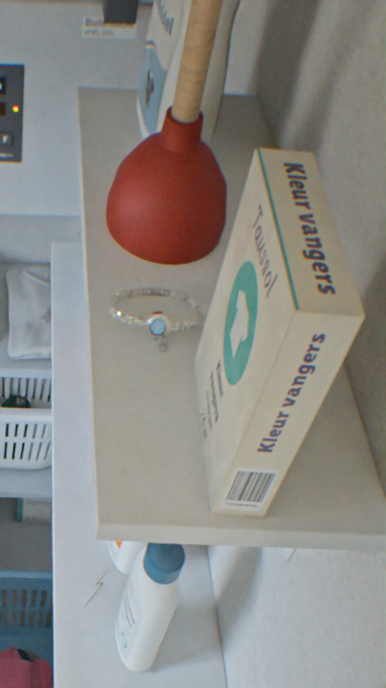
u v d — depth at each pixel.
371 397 0.476
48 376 1.454
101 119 0.687
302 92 0.603
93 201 0.617
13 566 2.098
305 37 0.600
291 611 0.604
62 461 0.931
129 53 0.993
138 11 0.949
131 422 0.485
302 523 0.442
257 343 0.372
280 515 0.445
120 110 0.697
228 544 0.453
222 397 0.433
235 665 0.746
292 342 0.334
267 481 0.415
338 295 0.326
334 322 0.323
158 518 0.444
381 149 0.468
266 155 0.386
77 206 1.183
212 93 0.594
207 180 0.544
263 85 0.702
